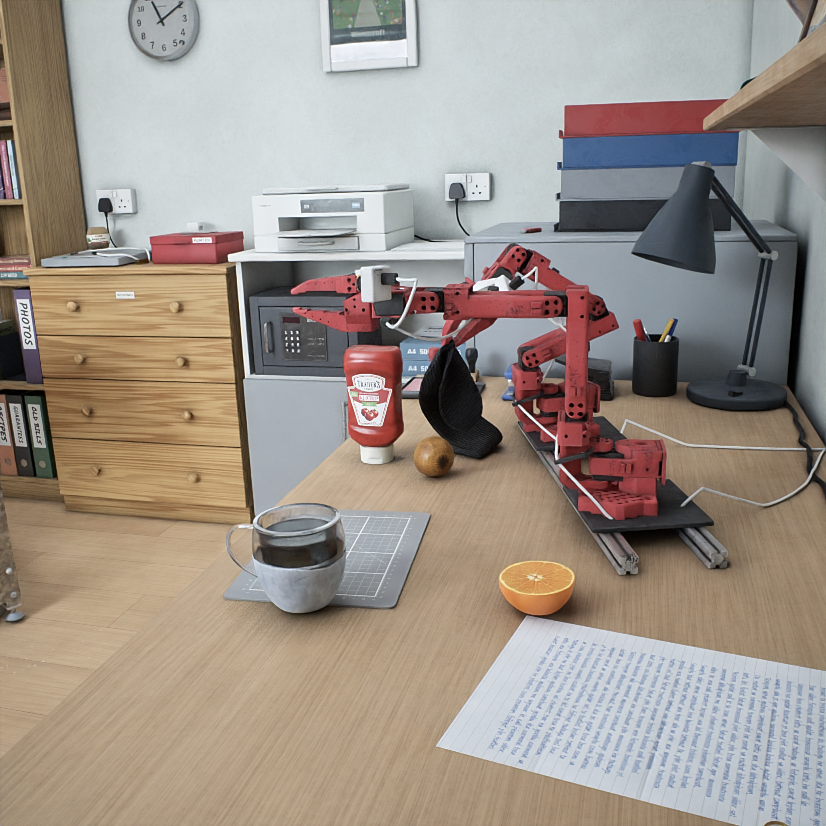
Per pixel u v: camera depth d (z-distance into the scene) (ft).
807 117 3.497
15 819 1.856
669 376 5.059
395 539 3.232
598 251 5.420
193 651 2.521
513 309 3.084
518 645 2.495
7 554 7.487
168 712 2.231
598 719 2.143
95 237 10.060
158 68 9.903
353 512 3.503
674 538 3.169
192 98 9.895
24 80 9.430
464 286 3.177
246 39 9.550
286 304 8.738
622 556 2.887
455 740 2.084
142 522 9.866
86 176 10.510
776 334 5.275
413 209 9.583
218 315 8.997
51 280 9.409
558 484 3.729
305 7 9.290
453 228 9.526
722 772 1.932
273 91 9.630
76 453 9.942
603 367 5.106
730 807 1.823
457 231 9.523
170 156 10.157
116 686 2.353
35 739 2.131
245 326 8.915
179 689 2.332
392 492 3.728
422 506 3.561
